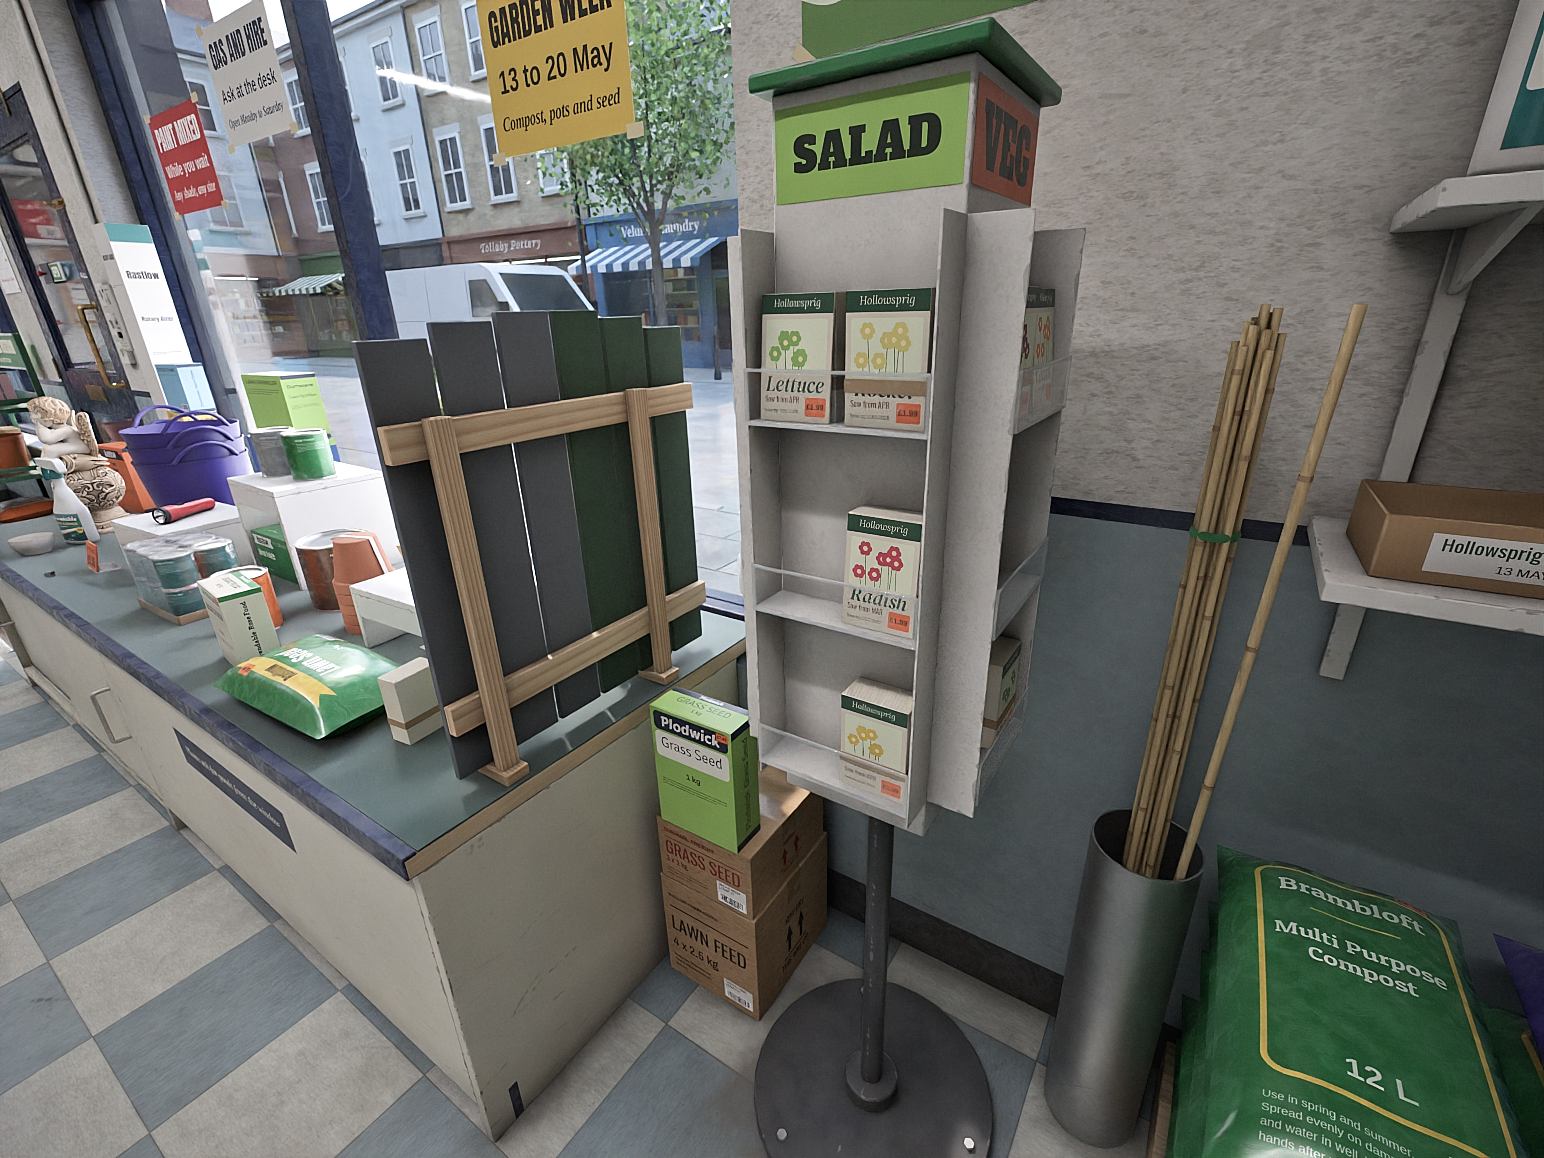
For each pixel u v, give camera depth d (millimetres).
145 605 1646
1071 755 1085
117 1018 1315
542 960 1114
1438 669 796
